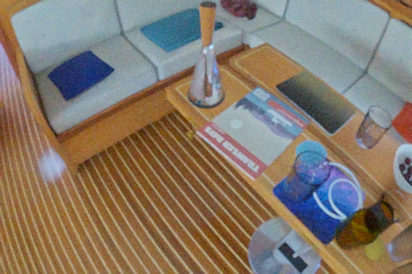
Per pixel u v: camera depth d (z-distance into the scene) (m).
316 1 1.437
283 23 1.696
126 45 1.495
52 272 1.037
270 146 0.639
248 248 1.172
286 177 0.587
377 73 1.305
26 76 1.045
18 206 1.247
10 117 1.686
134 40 1.533
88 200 1.312
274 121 0.689
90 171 1.426
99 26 1.430
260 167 0.601
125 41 1.526
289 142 0.646
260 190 0.594
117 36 1.563
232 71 0.823
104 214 1.267
